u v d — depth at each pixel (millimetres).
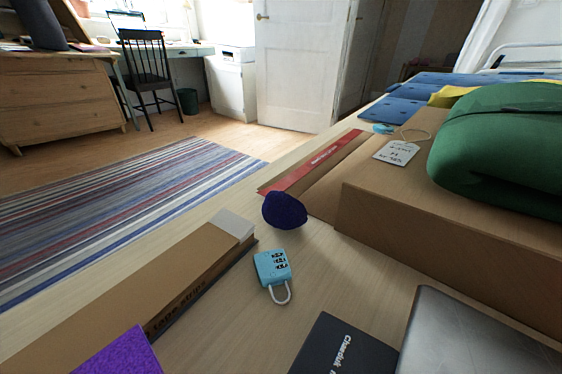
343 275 244
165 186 1910
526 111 281
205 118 3198
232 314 211
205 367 182
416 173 274
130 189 1870
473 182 225
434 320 173
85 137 2573
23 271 1312
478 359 157
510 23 1793
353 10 2278
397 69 3654
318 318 193
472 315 178
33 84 2117
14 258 1375
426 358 155
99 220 1595
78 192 1828
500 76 927
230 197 344
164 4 3271
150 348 103
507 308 220
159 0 3214
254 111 3137
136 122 2722
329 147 480
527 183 200
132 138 2608
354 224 274
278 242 276
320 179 385
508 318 221
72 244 1440
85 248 1416
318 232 291
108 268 249
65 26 2410
